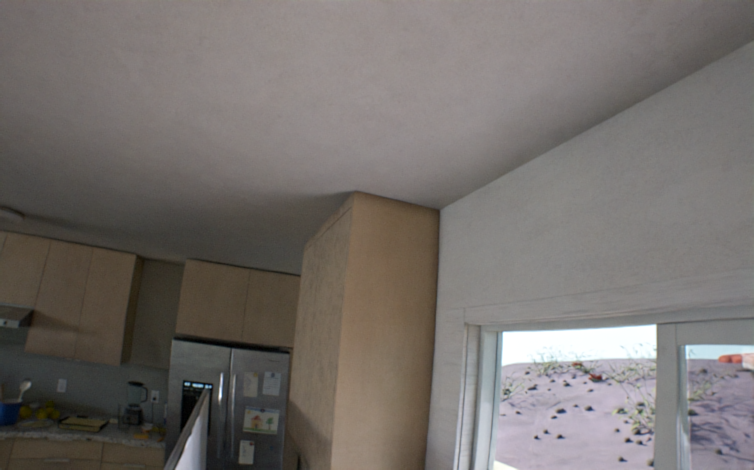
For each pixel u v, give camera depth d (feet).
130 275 8.901
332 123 2.715
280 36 1.827
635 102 2.011
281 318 9.541
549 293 2.586
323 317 4.348
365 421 3.480
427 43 1.838
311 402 4.292
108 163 3.482
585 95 2.058
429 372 3.870
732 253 1.405
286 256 7.734
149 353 9.559
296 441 4.810
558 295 2.499
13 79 2.056
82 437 6.741
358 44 1.884
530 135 2.619
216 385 8.026
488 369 3.369
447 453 3.233
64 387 8.233
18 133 2.802
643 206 1.935
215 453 7.604
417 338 3.899
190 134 2.911
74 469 6.581
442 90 2.234
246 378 8.354
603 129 2.284
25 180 4.041
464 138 2.779
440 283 4.085
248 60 2.021
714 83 1.548
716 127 1.529
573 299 2.304
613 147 2.193
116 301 8.594
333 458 3.267
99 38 1.724
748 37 1.391
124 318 8.600
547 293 2.605
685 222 1.659
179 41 1.813
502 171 3.253
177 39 1.795
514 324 3.075
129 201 4.763
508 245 3.124
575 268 2.394
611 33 1.533
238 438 7.921
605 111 2.172
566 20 1.521
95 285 8.419
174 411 7.465
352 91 2.317
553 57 1.795
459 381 3.328
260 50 1.937
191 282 8.786
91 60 1.899
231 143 3.071
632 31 1.488
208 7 1.583
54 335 7.678
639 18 1.406
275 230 5.788
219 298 9.000
